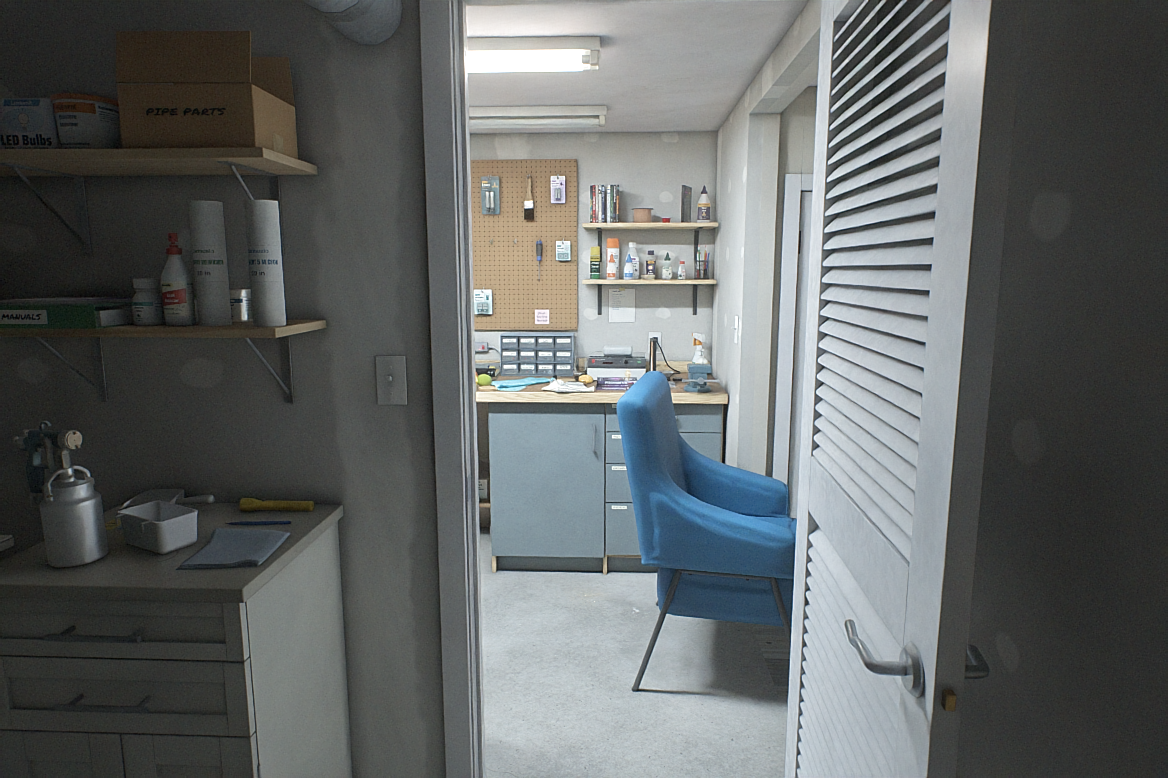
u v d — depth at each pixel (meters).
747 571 2.376
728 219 3.345
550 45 2.223
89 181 1.641
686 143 3.764
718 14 2.029
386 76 1.574
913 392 1.009
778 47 2.296
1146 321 0.777
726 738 2.280
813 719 1.519
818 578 1.499
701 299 3.888
